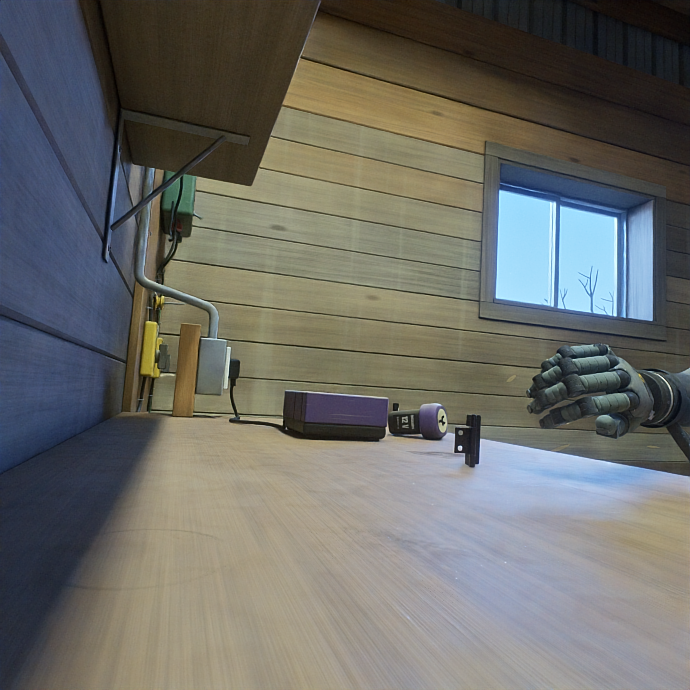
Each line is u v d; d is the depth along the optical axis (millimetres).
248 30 499
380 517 261
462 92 2322
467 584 173
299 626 135
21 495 260
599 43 2919
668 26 3062
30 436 393
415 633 135
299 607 146
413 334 2146
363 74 2170
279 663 116
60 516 226
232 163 798
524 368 2318
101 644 119
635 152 2650
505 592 168
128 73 581
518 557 208
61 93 389
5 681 103
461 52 2339
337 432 671
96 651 116
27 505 241
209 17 484
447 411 2173
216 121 674
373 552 202
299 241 2016
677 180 2735
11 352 330
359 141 2134
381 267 2122
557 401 461
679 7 2859
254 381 1915
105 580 157
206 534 212
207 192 1914
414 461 502
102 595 146
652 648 135
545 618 149
